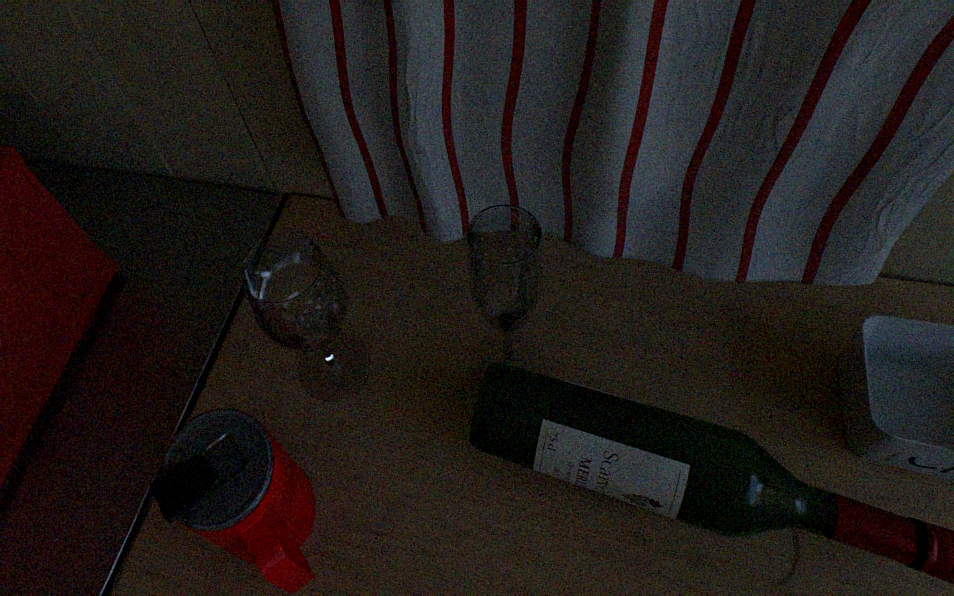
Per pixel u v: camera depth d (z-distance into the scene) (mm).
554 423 511
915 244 558
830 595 475
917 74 346
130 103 784
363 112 517
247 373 682
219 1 597
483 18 410
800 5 336
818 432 533
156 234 823
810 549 492
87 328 764
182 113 759
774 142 405
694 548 507
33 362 684
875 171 403
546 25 401
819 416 539
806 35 343
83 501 643
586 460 500
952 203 515
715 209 476
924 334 510
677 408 566
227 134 763
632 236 537
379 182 589
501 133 485
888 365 545
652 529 520
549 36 407
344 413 633
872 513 454
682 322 608
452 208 565
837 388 548
